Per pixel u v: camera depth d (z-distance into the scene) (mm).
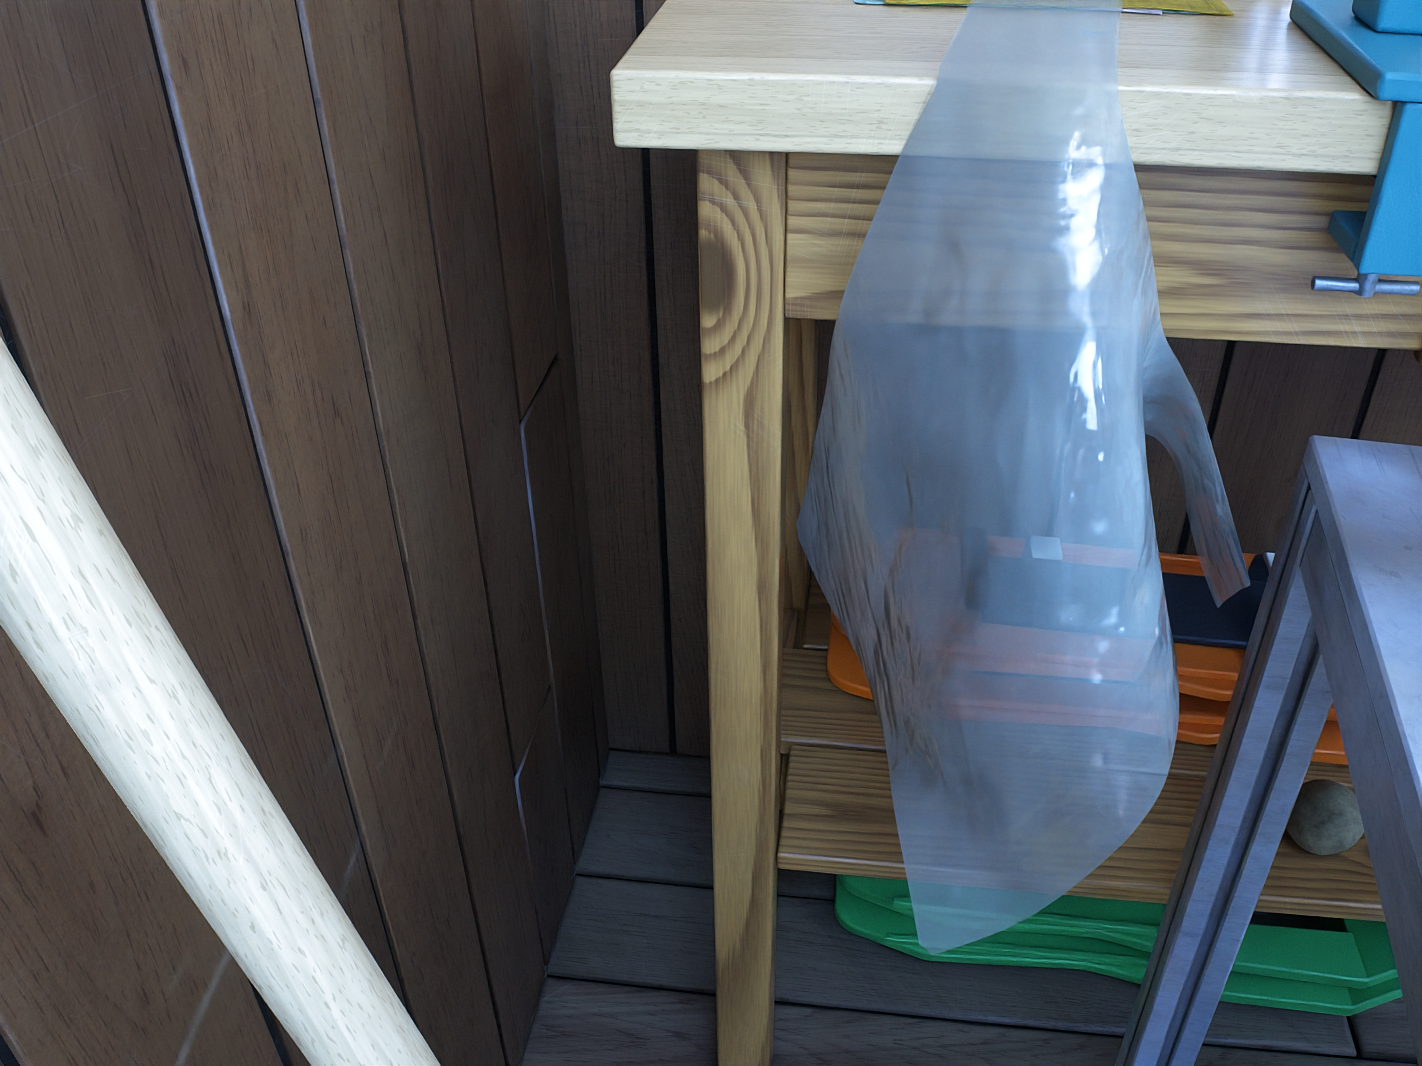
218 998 550
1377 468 575
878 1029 1124
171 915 507
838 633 1086
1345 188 571
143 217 457
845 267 630
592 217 1059
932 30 592
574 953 1198
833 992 1158
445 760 853
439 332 782
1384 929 1108
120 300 447
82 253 423
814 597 1167
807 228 621
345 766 682
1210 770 731
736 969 978
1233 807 696
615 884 1266
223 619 537
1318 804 881
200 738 293
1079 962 1151
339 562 655
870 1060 1099
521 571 1009
